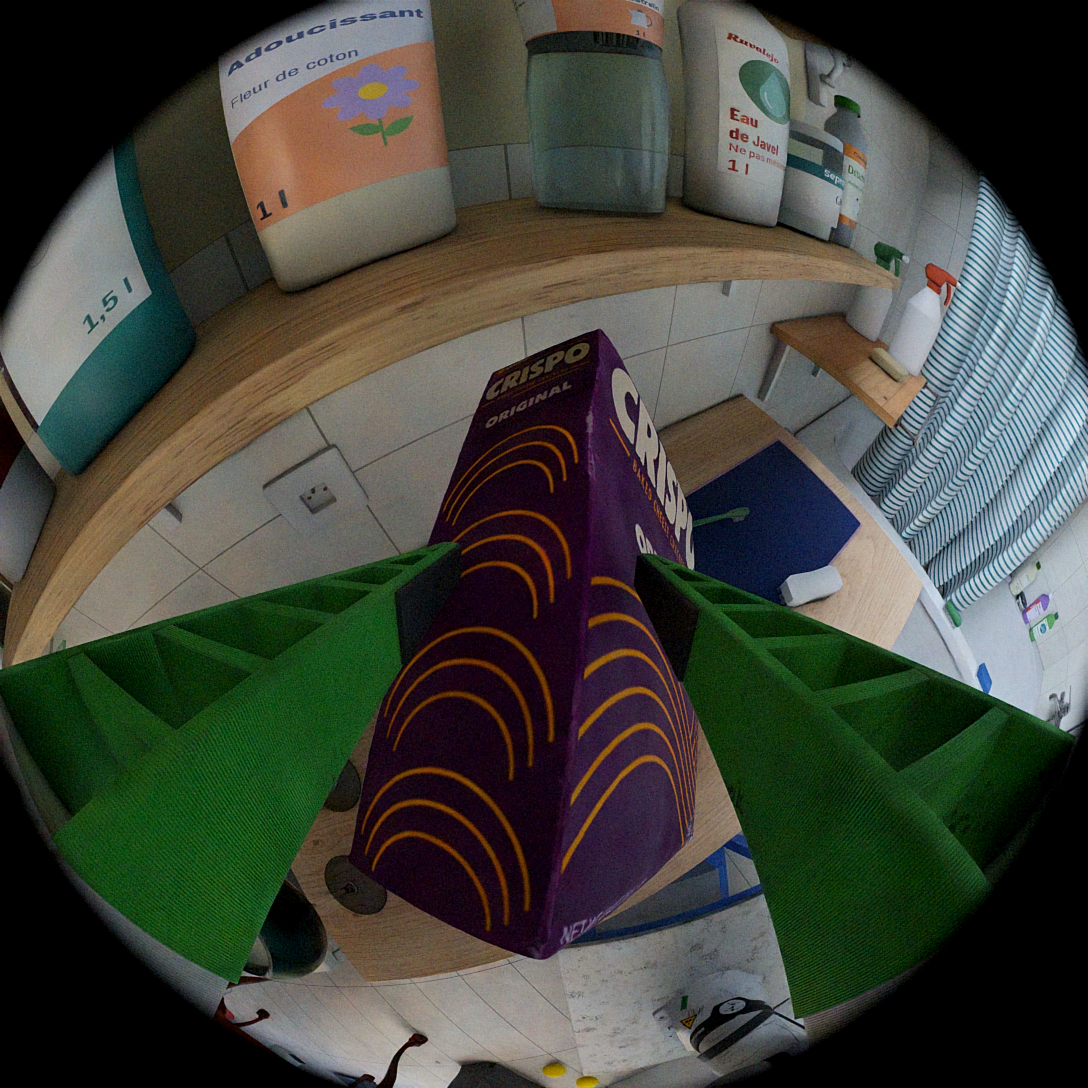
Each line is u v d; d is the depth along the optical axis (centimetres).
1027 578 42.1
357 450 31.1
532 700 6.9
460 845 5.7
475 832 5.7
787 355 57.8
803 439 92.1
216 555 28.6
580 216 13.3
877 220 32.7
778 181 13.0
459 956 19.6
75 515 5.6
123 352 6.1
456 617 9.4
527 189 19.6
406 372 28.1
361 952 18.4
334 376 8.3
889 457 72.6
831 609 36.8
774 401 70.1
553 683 6.9
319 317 8.2
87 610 18.5
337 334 7.5
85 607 18.1
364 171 7.4
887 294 37.7
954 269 34.6
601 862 5.5
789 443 51.8
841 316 53.8
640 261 10.0
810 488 46.4
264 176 5.6
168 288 7.2
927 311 30.3
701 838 25.8
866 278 16.6
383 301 8.0
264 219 7.2
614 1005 20.8
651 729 8.8
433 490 40.4
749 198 14.2
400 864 5.8
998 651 57.7
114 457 6.8
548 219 12.9
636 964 26.0
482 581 9.6
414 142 7.4
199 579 28.8
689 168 14.5
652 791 8.0
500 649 8.1
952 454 52.9
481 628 8.7
